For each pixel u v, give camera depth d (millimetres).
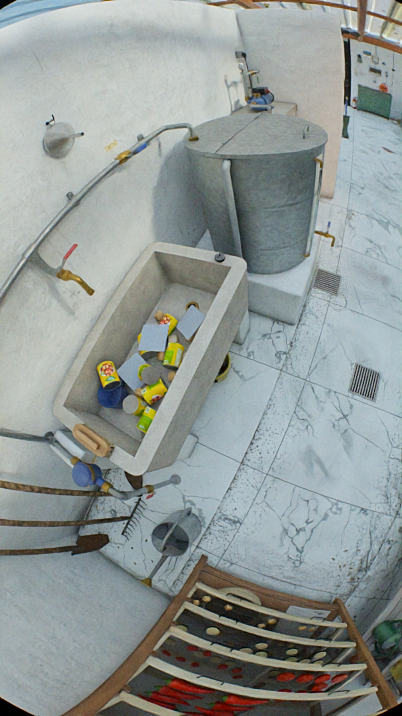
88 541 1100
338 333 1478
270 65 906
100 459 1018
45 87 305
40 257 614
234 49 754
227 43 675
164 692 189
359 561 918
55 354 857
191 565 1130
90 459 946
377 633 408
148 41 398
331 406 1330
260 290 1370
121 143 694
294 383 1429
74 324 902
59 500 1076
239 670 339
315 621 615
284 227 996
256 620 766
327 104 1060
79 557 1057
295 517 1140
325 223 1838
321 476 1197
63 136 448
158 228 1139
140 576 1135
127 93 553
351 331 1462
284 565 1031
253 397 1452
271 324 1597
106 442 747
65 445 916
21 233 551
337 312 1530
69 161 564
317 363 1441
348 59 1935
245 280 974
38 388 819
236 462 1332
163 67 567
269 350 1536
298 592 929
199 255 996
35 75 241
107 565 1123
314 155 685
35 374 789
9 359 665
